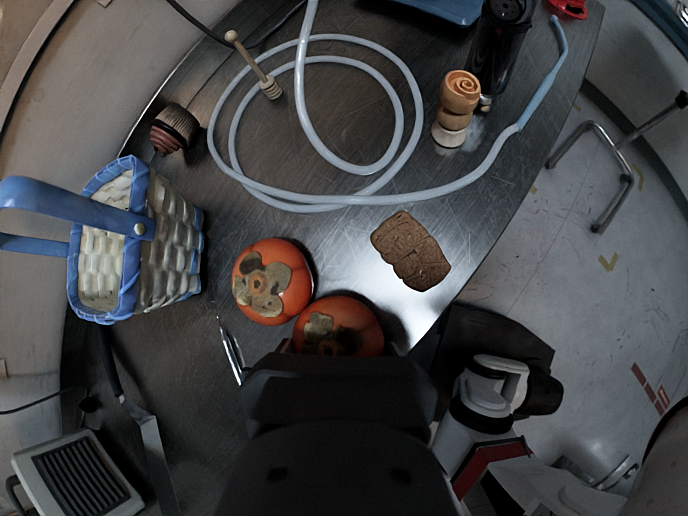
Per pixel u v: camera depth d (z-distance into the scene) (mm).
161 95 261
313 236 257
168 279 216
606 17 388
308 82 268
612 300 841
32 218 185
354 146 252
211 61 284
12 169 125
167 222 208
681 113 359
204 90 305
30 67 79
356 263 247
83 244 227
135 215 165
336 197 235
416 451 71
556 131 206
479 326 843
